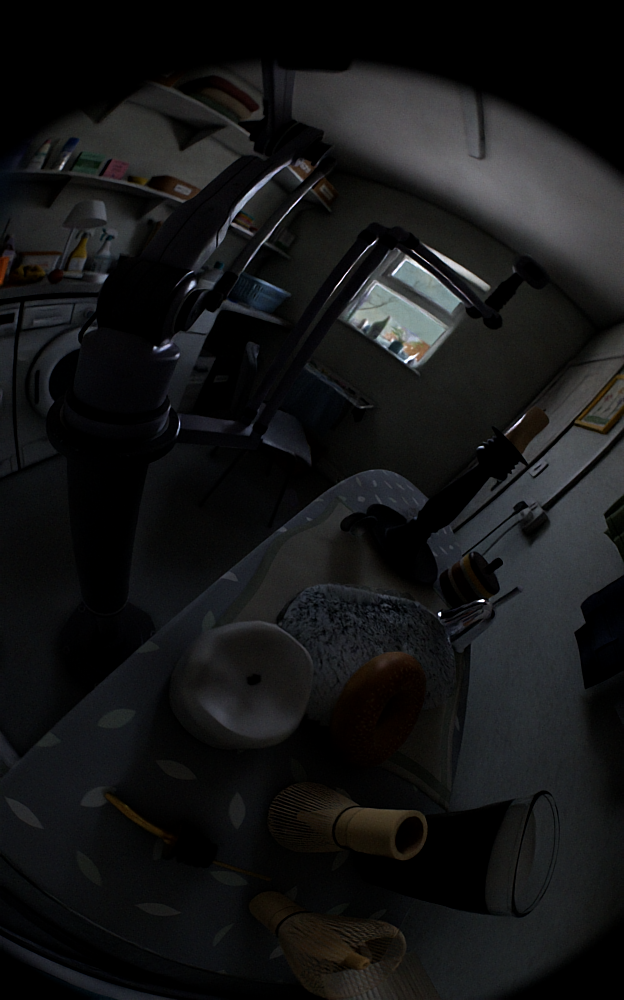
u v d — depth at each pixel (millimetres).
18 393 677
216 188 111
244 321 1963
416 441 1920
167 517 1324
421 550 481
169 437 294
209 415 2077
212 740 117
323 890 109
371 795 183
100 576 427
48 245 431
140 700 154
